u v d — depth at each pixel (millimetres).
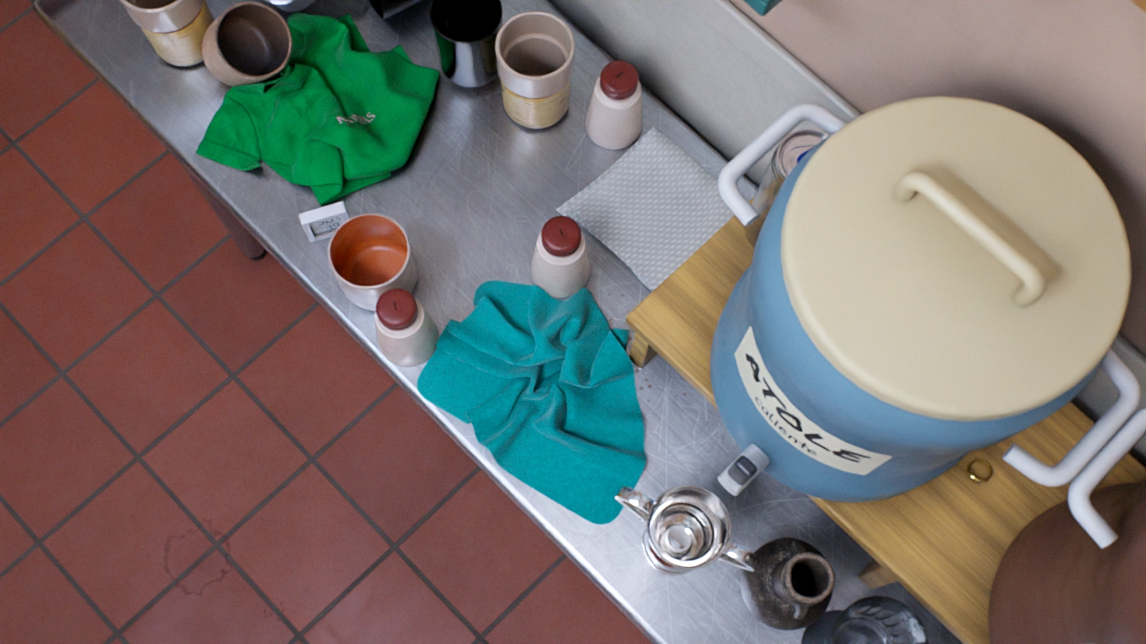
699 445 1193
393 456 1993
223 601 1920
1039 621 912
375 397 2022
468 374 1210
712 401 1079
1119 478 1058
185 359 2037
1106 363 823
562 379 1189
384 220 1184
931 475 981
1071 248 768
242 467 1984
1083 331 753
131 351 2040
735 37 1089
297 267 1242
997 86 873
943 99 801
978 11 831
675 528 1130
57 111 2170
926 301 754
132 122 2166
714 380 1043
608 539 1164
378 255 1246
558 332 1206
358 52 1272
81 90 2183
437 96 1303
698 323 1094
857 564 1161
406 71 1301
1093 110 815
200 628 1907
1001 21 820
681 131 1294
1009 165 784
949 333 749
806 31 1011
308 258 1245
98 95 2181
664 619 1143
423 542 1952
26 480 1972
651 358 1210
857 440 844
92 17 1325
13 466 1979
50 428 1998
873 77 985
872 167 783
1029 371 745
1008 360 746
